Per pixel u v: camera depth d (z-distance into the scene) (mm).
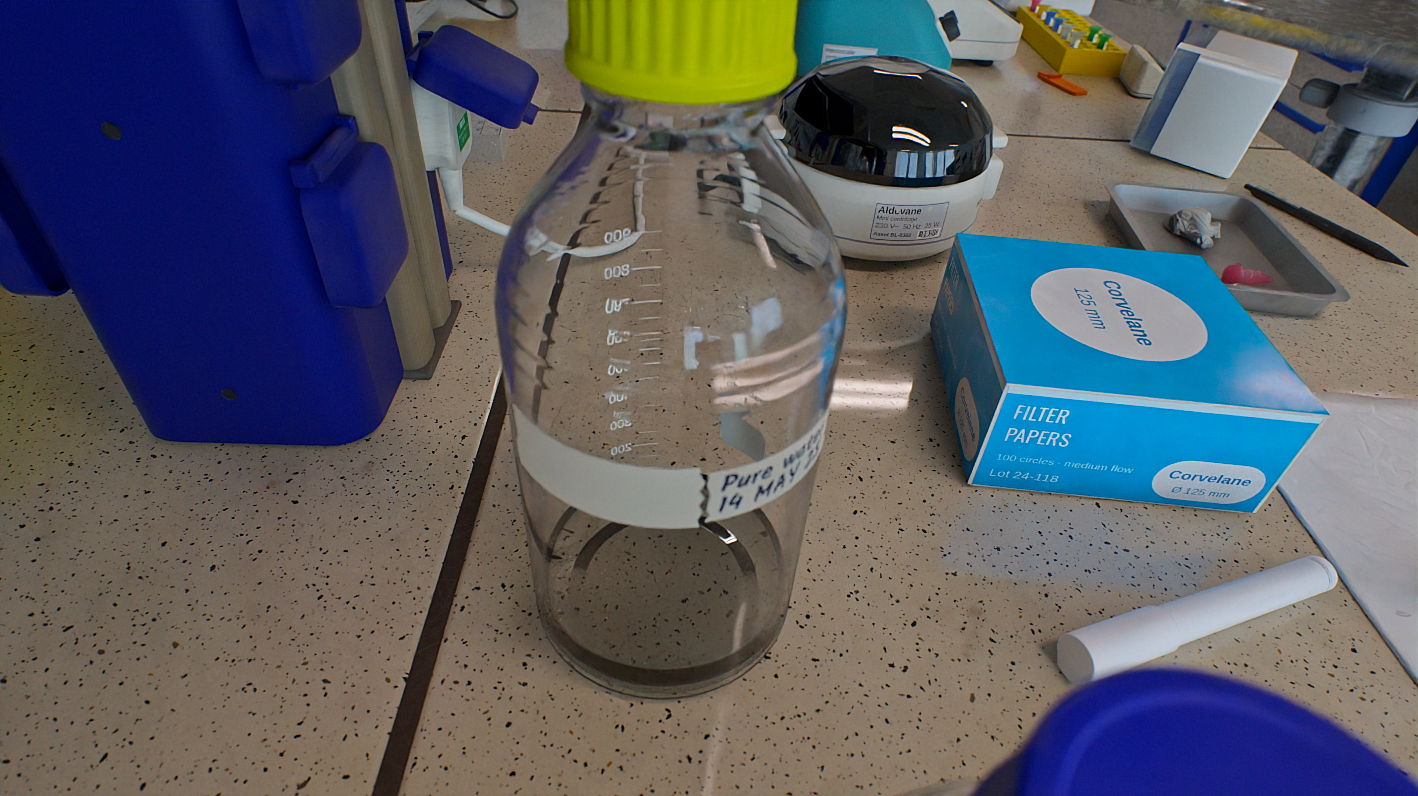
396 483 347
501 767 254
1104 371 336
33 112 258
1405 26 1073
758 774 258
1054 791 80
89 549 310
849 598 314
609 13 155
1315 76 2001
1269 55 674
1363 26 1057
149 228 286
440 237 455
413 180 378
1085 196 634
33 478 337
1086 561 337
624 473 199
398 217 329
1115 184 606
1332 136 1180
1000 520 352
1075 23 974
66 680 268
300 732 259
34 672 269
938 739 271
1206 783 82
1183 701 90
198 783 245
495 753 258
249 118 265
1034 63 921
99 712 260
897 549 335
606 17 157
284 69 252
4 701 261
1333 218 630
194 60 249
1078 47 887
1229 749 85
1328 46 982
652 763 258
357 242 294
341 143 301
